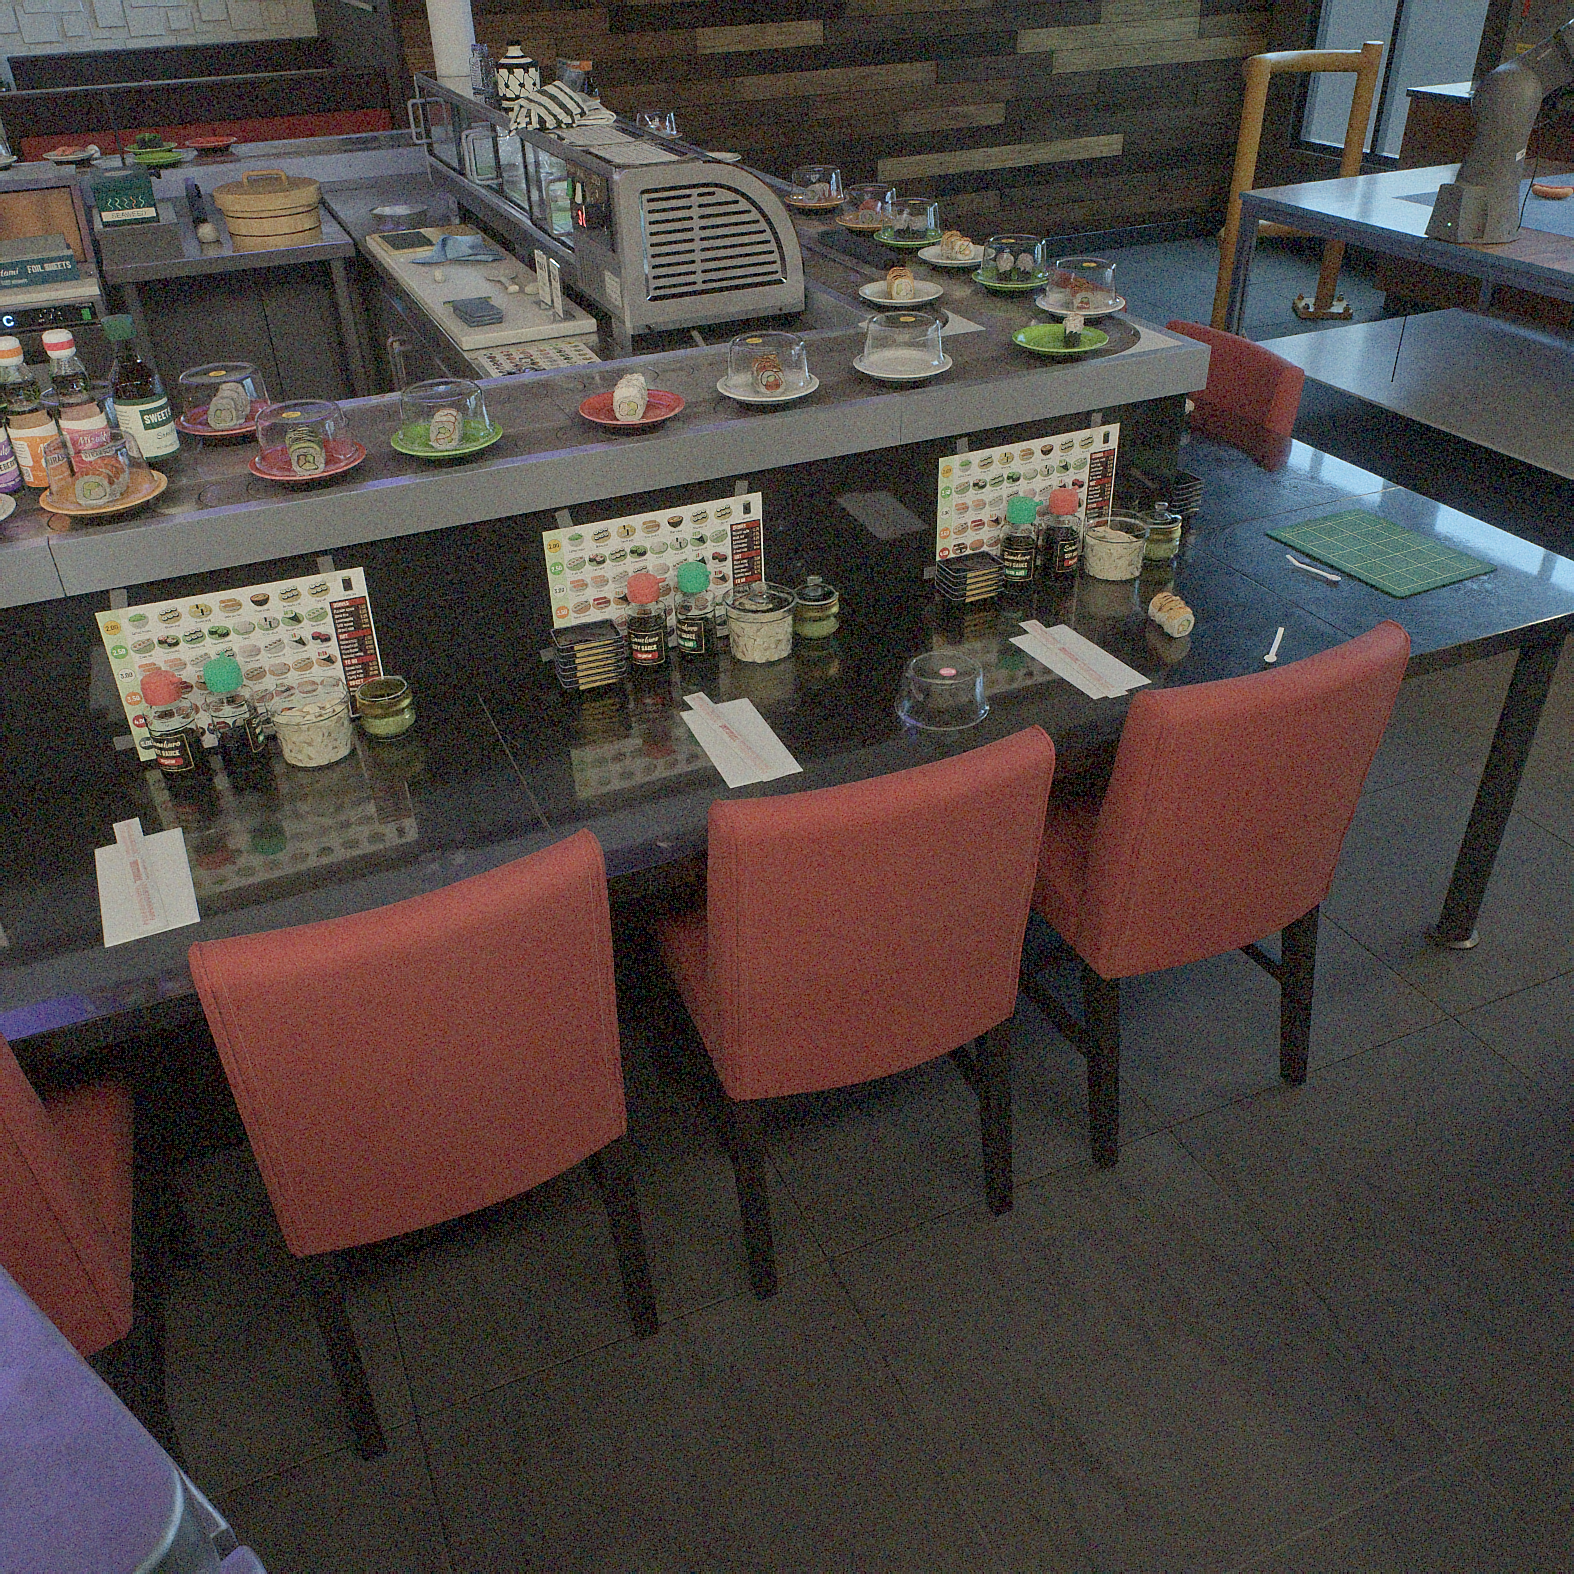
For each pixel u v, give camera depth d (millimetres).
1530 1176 2128
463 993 1469
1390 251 4209
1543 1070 2312
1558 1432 1783
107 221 3436
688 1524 1713
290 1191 1562
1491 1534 1677
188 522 1717
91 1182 1616
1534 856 2805
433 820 1733
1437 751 3145
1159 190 7298
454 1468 1782
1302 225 4503
